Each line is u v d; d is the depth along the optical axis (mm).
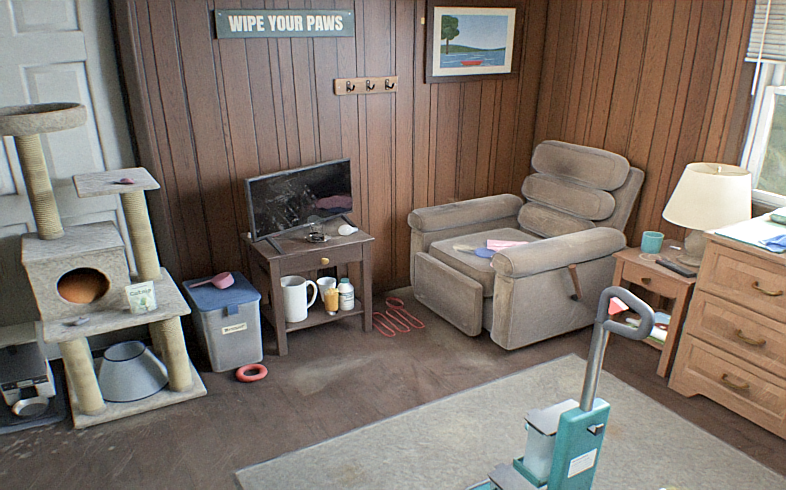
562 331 2769
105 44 2231
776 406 2042
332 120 2752
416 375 2549
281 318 2611
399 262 3309
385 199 3084
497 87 3148
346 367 2607
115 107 2345
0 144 2195
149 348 2709
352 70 2701
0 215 2287
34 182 2084
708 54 2412
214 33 2345
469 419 2262
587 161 2804
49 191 2136
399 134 2964
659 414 2288
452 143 3152
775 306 1976
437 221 2987
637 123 2805
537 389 2448
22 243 2155
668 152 2701
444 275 2777
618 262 2598
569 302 2694
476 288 2604
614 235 2688
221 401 2375
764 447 2087
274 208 2487
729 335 2156
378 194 3049
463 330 2765
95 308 2189
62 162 2332
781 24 2093
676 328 2420
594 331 1346
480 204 3136
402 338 2844
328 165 2629
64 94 2235
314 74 2624
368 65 2730
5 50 2063
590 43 2920
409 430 2201
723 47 2346
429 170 3149
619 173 2715
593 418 1452
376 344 2791
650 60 2658
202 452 2089
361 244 2662
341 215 2792
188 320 2807
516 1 2966
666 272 2393
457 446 2119
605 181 2739
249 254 2735
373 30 2672
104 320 2135
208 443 2135
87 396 2193
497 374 2559
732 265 2082
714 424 2228
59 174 2345
